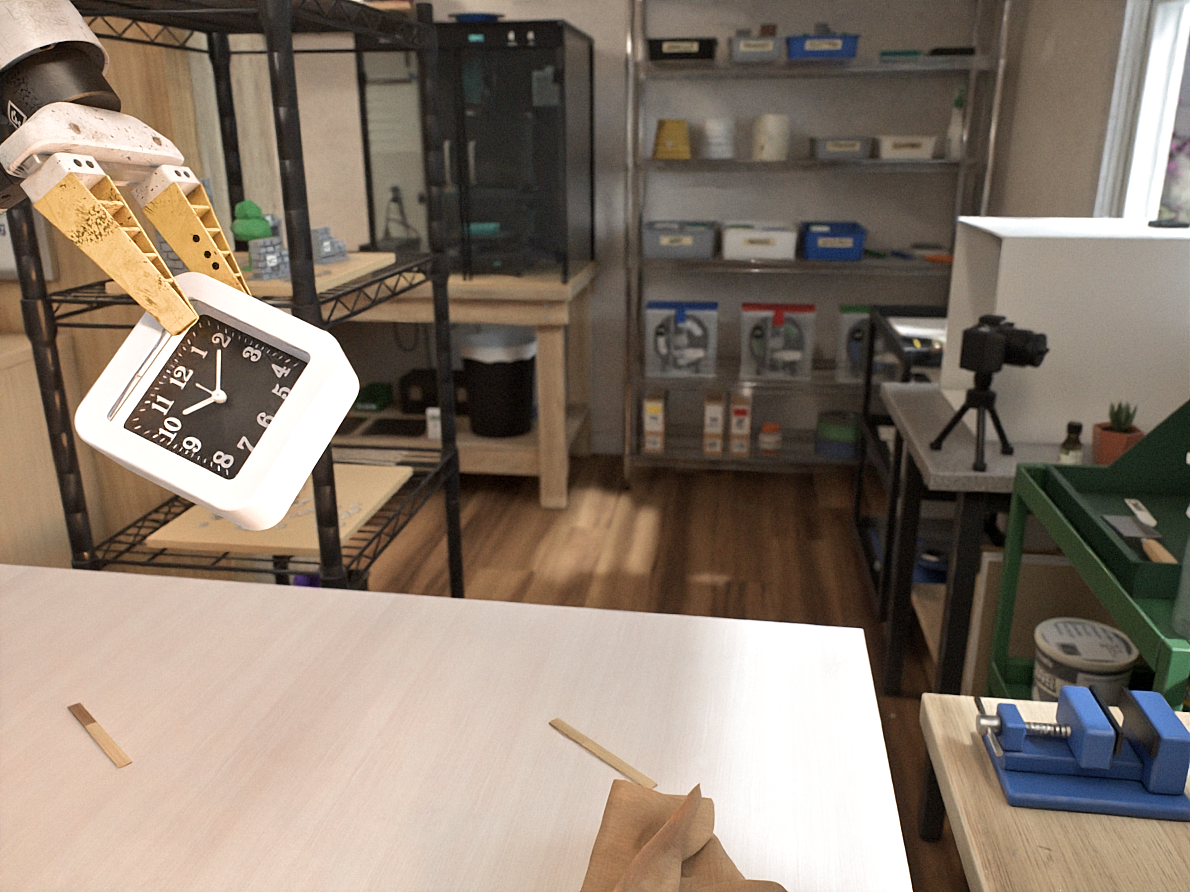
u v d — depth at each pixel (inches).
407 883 23.97
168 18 48.57
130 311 57.58
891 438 108.51
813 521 129.58
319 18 39.07
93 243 19.70
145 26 52.07
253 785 27.61
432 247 56.57
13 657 34.44
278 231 49.74
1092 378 64.70
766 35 123.05
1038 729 28.59
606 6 136.36
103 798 27.09
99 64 22.11
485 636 35.75
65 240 56.74
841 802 26.81
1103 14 90.11
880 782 27.62
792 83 136.04
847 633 35.85
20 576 40.78
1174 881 24.99
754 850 25.03
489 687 32.45
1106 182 87.62
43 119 19.14
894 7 131.21
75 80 20.43
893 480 90.57
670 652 34.59
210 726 30.37
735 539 123.95
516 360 133.25
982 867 25.50
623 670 33.44
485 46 114.04
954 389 79.98
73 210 19.39
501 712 31.04
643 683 32.65
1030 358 59.16
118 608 37.98
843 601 107.44
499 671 33.41
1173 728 27.30
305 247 38.76
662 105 139.44
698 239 129.46
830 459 151.87
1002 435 63.62
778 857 24.78
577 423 143.87
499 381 133.52
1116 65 84.80
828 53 120.48
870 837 25.47
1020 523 57.14
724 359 149.83
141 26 52.10
